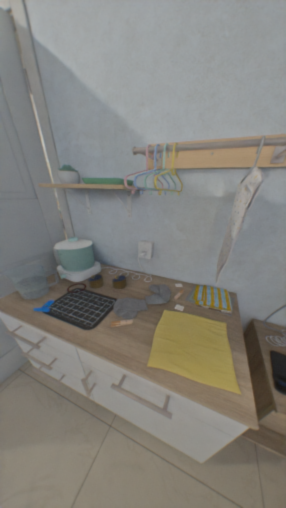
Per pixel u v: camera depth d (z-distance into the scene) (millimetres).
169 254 769
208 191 579
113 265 952
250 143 349
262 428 636
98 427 696
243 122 462
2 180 636
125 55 489
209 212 612
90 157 686
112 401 613
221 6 383
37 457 613
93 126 622
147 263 847
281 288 646
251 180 288
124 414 637
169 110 512
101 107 581
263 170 496
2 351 807
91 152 674
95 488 553
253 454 638
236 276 694
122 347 448
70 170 637
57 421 710
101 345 451
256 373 584
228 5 379
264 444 595
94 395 671
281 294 658
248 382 374
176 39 435
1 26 533
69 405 764
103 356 421
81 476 575
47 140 712
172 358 419
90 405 767
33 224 787
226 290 710
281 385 479
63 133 681
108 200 754
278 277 630
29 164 707
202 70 444
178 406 410
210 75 443
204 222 637
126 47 480
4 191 651
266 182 507
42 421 708
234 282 711
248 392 355
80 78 562
